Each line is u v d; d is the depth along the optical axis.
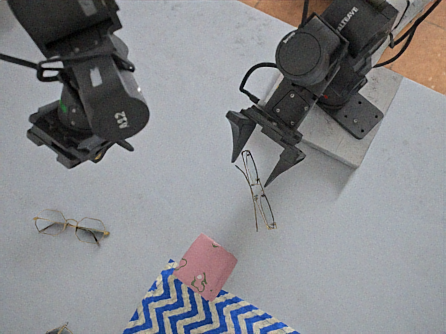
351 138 0.691
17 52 0.777
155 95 0.743
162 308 0.623
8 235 0.667
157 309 0.623
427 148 0.702
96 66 0.338
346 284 0.633
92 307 0.629
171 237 0.661
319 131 0.696
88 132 0.439
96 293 0.636
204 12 0.799
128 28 0.790
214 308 0.621
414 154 0.699
